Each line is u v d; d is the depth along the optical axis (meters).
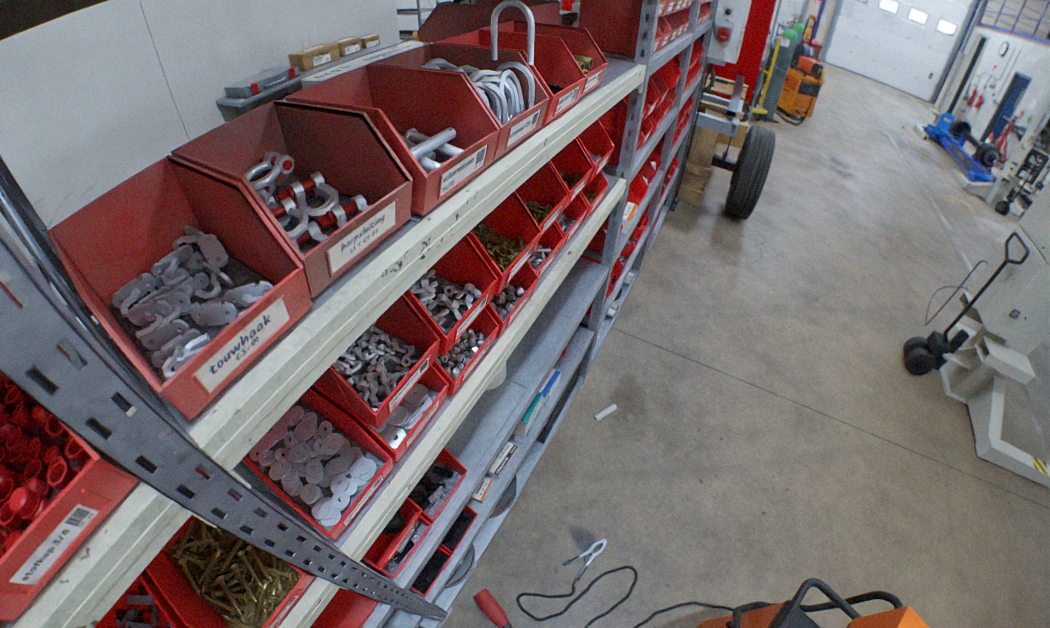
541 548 1.571
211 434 0.269
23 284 0.126
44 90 0.938
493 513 1.579
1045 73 4.748
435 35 1.015
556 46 0.689
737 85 3.464
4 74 0.788
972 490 1.524
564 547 1.573
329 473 0.595
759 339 2.374
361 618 0.738
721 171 3.973
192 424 0.273
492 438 1.083
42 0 0.308
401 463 0.644
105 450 0.185
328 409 0.600
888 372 2.156
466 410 0.749
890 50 9.556
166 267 0.355
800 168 4.228
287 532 0.380
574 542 1.588
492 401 1.165
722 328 2.440
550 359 1.272
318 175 0.461
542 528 1.633
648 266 2.843
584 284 1.510
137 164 1.403
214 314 0.327
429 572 1.119
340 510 0.551
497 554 1.552
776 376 2.174
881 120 6.551
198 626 0.354
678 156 2.960
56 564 0.167
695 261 2.897
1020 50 5.523
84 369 0.165
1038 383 1.978
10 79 0.813
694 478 1.774
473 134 0.532
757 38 4.086
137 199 0.333
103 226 0.308
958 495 1.522
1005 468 1.570
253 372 0.312
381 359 0.615
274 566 0.484
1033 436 1.680
